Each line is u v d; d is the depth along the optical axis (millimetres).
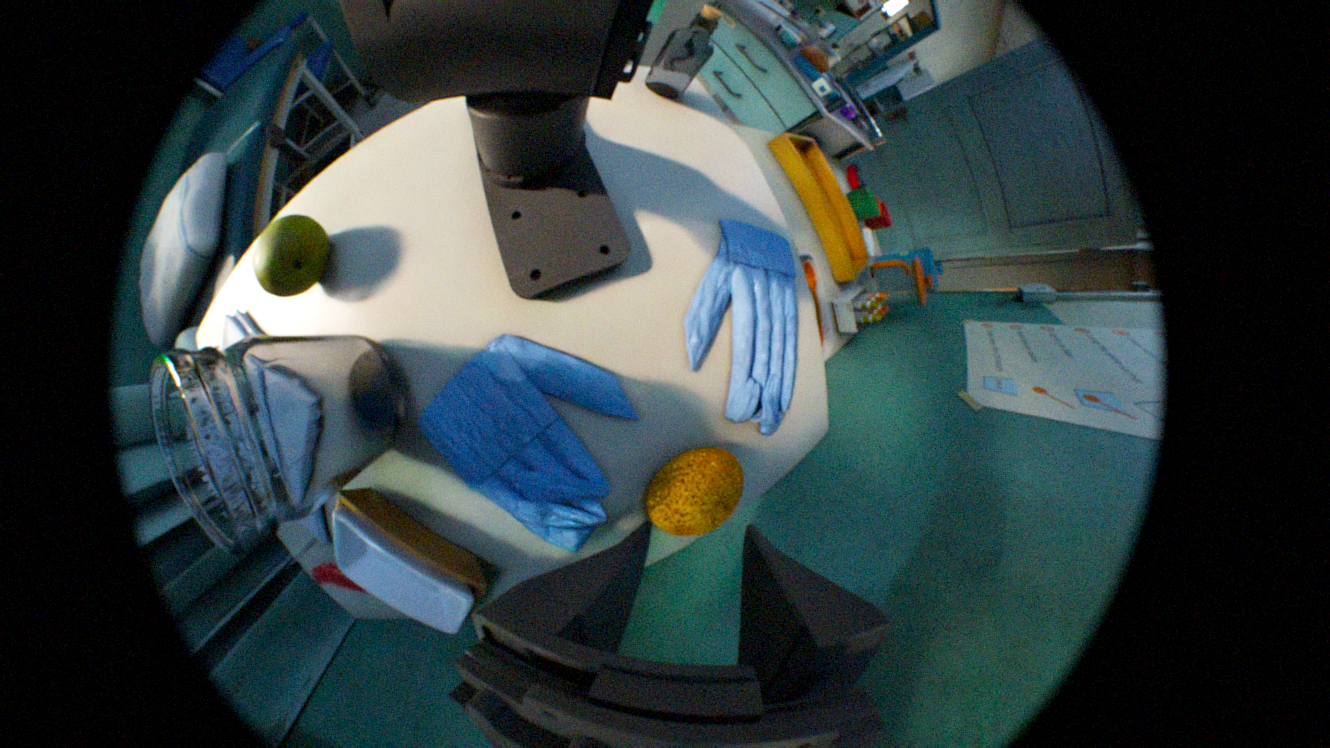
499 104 51
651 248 151
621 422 157
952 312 246
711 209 161
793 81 213
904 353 268
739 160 164
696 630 106
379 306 98
